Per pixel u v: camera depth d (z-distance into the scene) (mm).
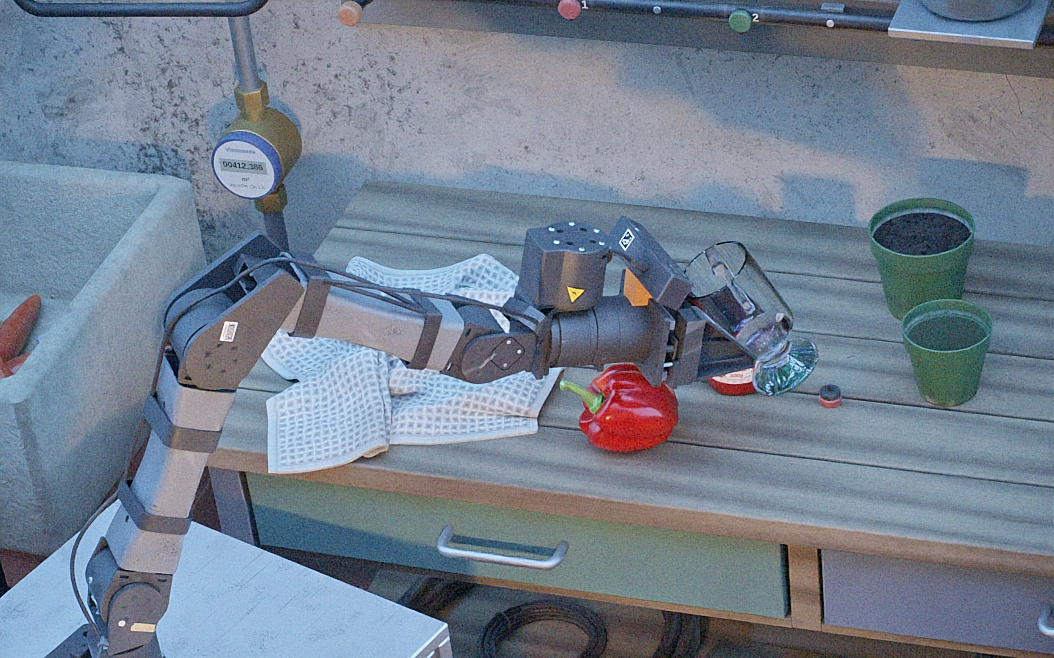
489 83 3068
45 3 3046
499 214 3088
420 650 2583
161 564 2483
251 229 3307
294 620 2635
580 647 3166
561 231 2520
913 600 2634
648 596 2745
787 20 2766
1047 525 2551
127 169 3318
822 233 2989
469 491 2711
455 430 2763
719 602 2719
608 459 2706
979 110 2878
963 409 2712
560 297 2509
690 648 3092
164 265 3146
